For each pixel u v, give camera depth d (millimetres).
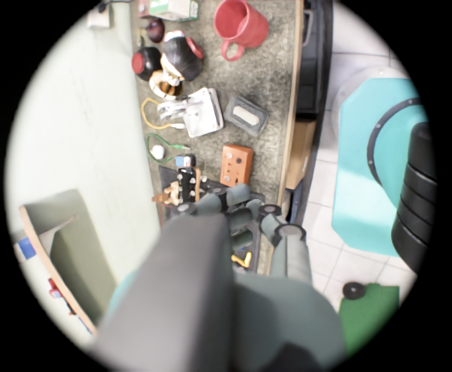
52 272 438
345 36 841
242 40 362
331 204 1214
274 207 131
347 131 290
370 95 253
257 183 551
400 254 138
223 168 547
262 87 444
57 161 551
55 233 585
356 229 335
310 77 722
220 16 356
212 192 124
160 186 853
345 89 909
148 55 553
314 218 1318
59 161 556
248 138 516
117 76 640
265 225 119
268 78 428
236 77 472
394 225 155
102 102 624
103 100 625
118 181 750
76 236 650
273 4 357
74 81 531
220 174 620
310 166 1204
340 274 1342
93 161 649
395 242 147
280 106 437
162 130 708
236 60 454
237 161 504
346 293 1237
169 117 483
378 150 238
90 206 675
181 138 665
